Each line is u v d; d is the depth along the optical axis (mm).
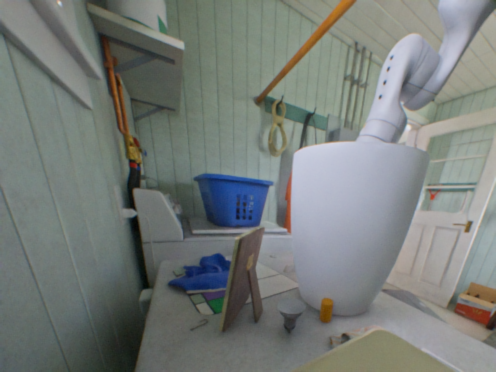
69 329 283
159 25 598
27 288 215
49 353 238
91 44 497
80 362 301
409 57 284
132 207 694
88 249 364
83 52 341
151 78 764
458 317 2039
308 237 346
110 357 409
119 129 636
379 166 269
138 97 933
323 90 1539
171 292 438
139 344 645
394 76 297
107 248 458
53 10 260
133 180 683
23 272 212
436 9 1205
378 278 352
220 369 255
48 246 257
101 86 541
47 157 273
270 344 305
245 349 292
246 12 1159
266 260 714
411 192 296
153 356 267
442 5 263
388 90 306
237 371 254
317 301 393
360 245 311
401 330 366
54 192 281
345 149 272
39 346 223
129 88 855
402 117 313
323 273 352
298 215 356
